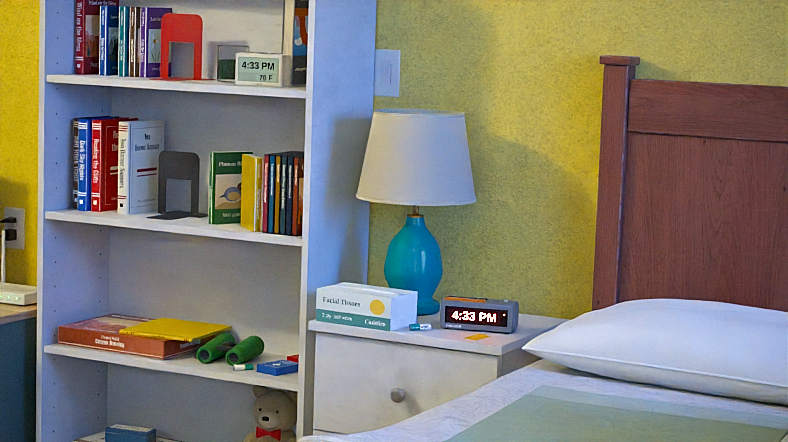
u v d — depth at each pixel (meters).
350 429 3.938
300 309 4.107
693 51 3.925
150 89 4.588
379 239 4.345
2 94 4.857
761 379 3.286
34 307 4.554
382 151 3.987
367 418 3.914
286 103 4.399
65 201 4.513
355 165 4.251
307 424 4.153
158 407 4.675
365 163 4.043
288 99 4.395
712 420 3.170
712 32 3.901
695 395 3.381
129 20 4.432
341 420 3.946
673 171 3.923
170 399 4.654
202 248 4.560
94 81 4.329
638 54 3.986
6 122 4.860
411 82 4.262
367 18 4.239
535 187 4.136
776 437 3.061
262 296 4.487
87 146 4.457
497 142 4.171
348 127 4.203
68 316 4.567
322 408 3.967
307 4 4.231
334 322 3.926
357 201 4.277
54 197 4.471
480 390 3.324
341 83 4.153
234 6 4.443
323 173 4.114
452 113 4.128
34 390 4.577
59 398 4.564
